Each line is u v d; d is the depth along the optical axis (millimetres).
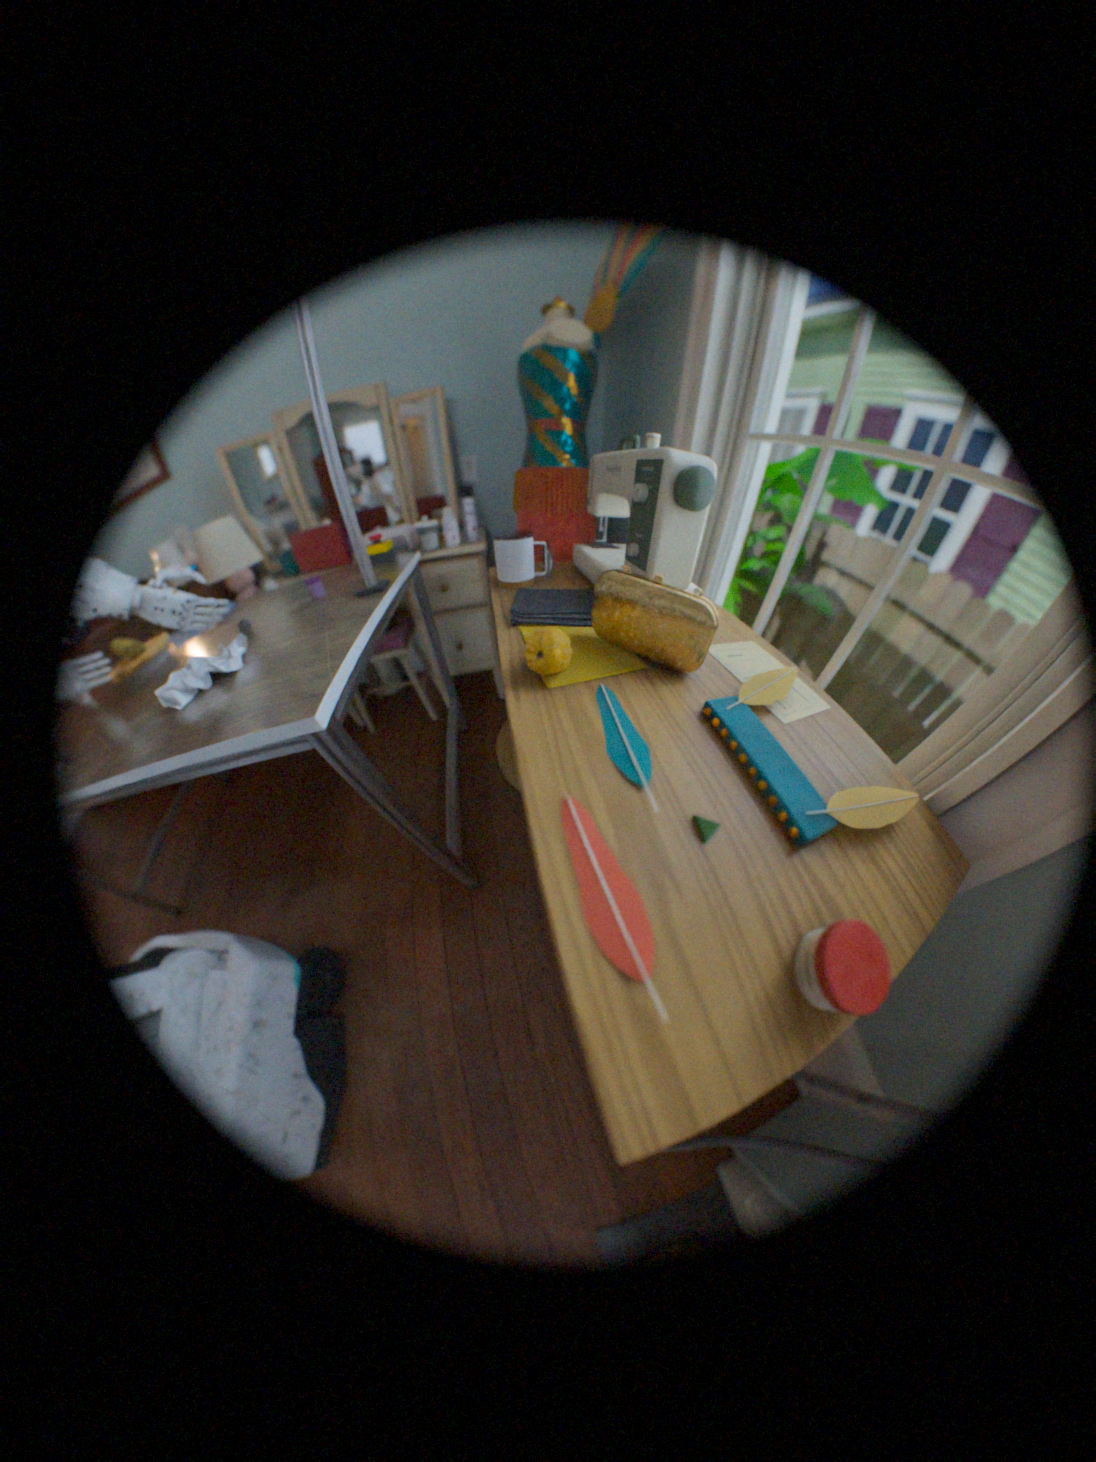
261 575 899
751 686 354
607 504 561
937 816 260
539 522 820
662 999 155
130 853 627
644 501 377
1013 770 159
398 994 614
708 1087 115
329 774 1093
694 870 217
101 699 272
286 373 397
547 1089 493
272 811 940
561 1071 527
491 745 1247
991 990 145
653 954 172
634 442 408
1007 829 165
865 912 181
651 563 425
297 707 250
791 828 229
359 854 880
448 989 645
